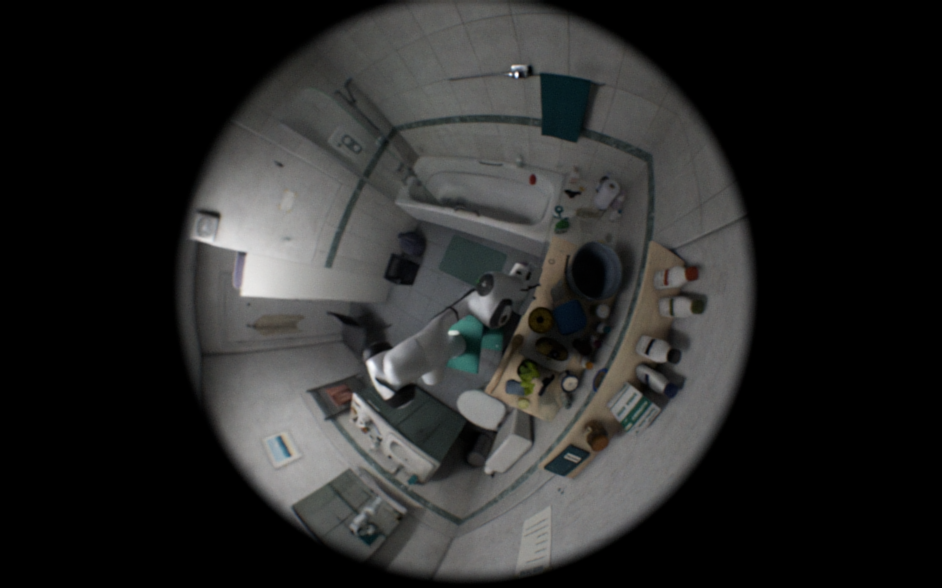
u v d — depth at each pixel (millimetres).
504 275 508
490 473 987
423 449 1118
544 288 936
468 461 1366
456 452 1549
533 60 380
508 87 608
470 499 947
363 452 1080
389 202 1717
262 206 632
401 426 1286
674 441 122
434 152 1580
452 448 1595
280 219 801
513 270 587
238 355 918
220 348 696
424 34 314
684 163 250
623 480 174
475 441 1575
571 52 254
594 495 211
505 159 1332
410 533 477
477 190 1885
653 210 523
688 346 218
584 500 223
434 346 412
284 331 1574
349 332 1957
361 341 1842
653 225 523
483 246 1930
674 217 361
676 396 191
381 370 417
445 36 329
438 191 2025
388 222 1834
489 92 687
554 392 847
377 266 1953
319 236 1175
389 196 1628
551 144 931
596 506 170
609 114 468
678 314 253
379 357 435
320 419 1139
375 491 699
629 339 372
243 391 688
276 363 1326
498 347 1768
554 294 912
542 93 526
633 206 758
